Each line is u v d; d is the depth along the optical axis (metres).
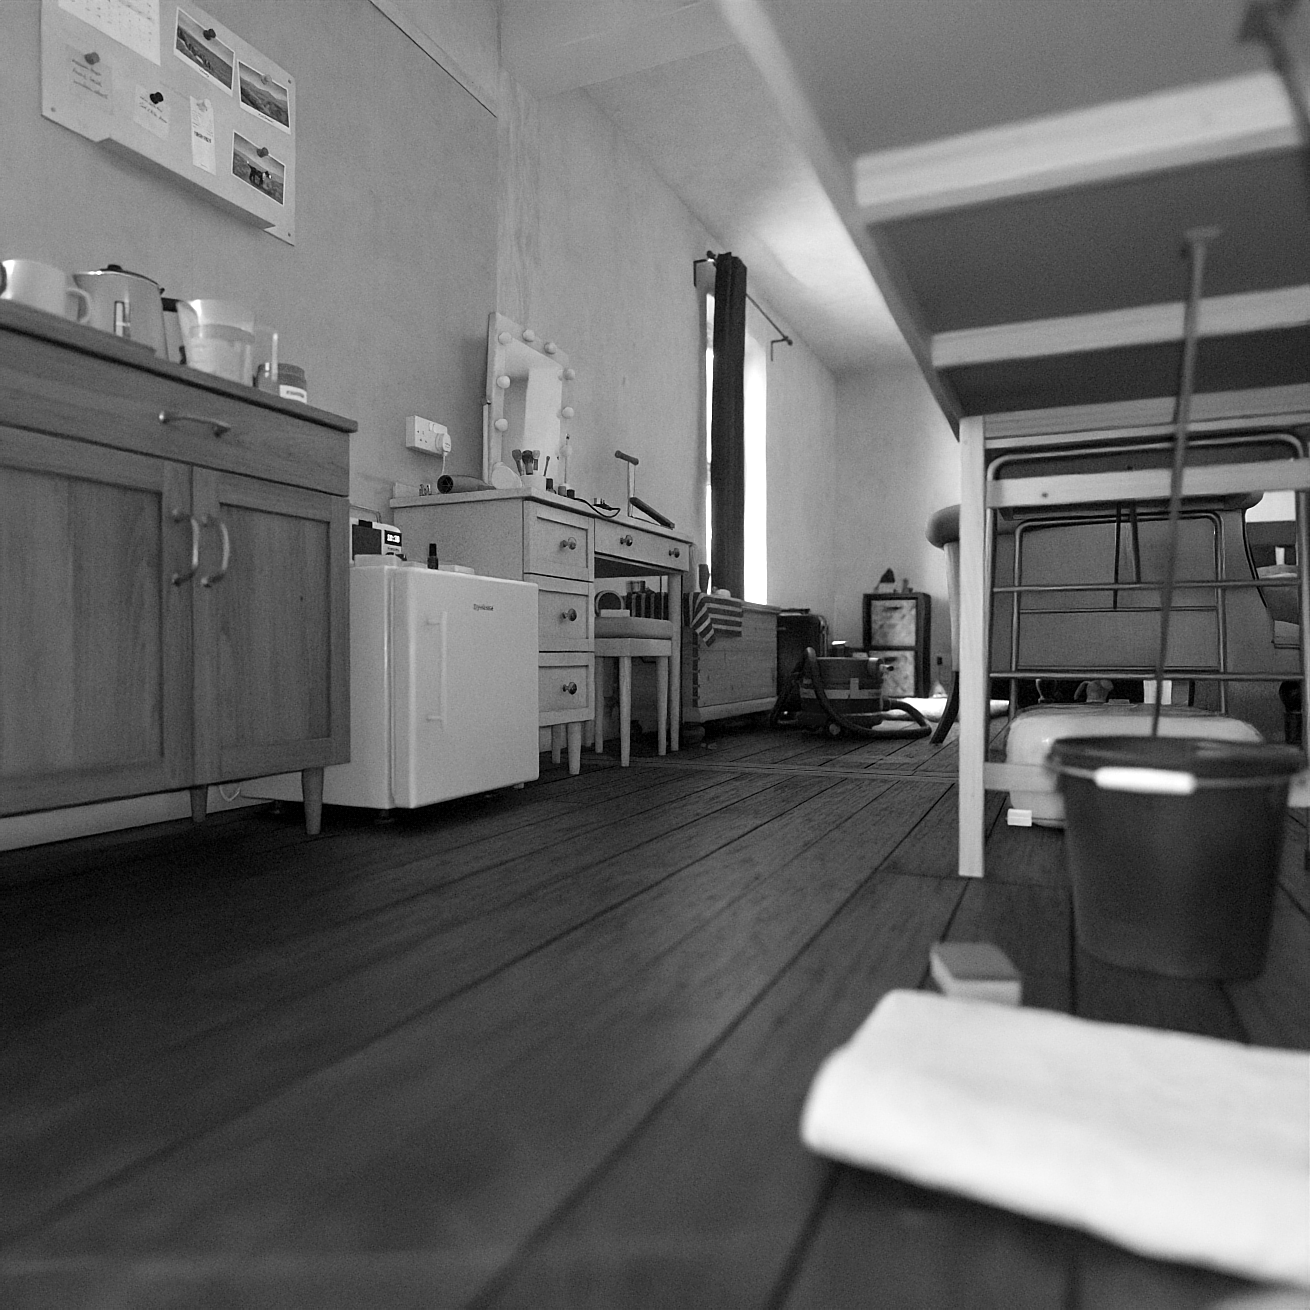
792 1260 0.516
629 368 3.861
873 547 7.086
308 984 0.950
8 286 1.279
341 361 2.338
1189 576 2.568
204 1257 0.516
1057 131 0.683
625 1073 0.748
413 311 2.593
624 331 3.817
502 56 2.979
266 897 1.290
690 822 1.874
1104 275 0.976
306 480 1.657
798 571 6.255
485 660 1.998
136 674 1.364
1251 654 2.549
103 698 1.317
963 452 1.405
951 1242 0.530
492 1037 0.819
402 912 1.216
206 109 1.954
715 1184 0.591
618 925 1.159
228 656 1.514
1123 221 0.853
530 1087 0.724
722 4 0.511
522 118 3.101
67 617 1.268
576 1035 0.823
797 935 1.116
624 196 3.812
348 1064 0.763
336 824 1.850
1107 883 0.999
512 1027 0.841
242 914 1.206
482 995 0.920
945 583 6.872
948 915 1.202
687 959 1.029
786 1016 0.867
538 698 2.199
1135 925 0.978
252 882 1.379
